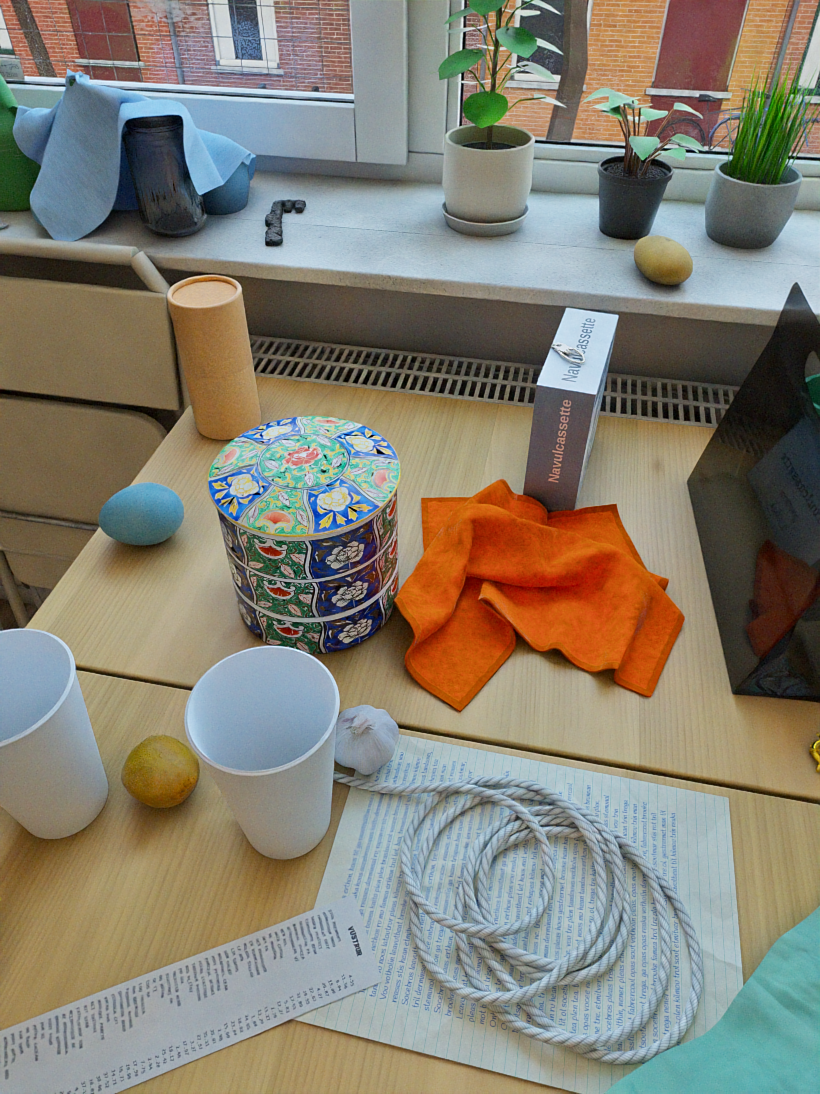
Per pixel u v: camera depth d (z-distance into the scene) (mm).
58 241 938
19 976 480
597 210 1030
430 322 1059
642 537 763
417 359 1048
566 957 474
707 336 992
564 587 709
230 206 1016
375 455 617
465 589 710
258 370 1029
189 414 918
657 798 563
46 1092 437
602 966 476
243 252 937
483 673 642
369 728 556
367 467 604
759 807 558
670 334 1000
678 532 768
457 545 700
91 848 538
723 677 641
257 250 941
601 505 777
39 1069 444
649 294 854
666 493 812
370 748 554
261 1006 467
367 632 661
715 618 687
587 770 580
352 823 550
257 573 602
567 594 706
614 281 878
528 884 518
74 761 500
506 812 555
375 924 500
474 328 1052
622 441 878
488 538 710
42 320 984
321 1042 454
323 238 966
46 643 505
